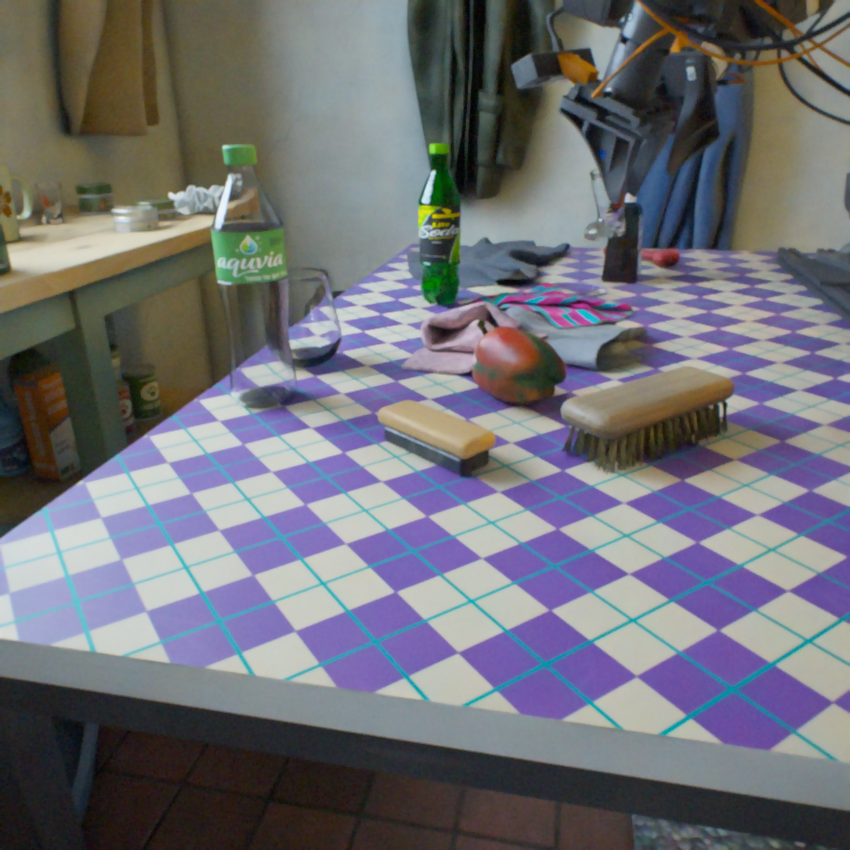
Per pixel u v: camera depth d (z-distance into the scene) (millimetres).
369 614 430
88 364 1115
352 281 2244
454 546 497
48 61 1629
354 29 1967
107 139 1850
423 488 575
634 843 1099
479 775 393
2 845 514
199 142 2171
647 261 1434
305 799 1175
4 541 509
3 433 1365
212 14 2024
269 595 449
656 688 372
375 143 2070
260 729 414
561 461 616
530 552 489
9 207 1200
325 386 793
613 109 775
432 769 399
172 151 2140
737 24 870
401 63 1976
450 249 1080
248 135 2136
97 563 483
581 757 360
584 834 1113
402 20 1934
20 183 1263
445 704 366
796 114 1838
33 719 489
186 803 1172
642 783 372
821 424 682
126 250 1137
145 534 516
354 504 552
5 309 903
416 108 2011
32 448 1357
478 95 1871
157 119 1915
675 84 854
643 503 548
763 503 546
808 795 341
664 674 382
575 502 551
